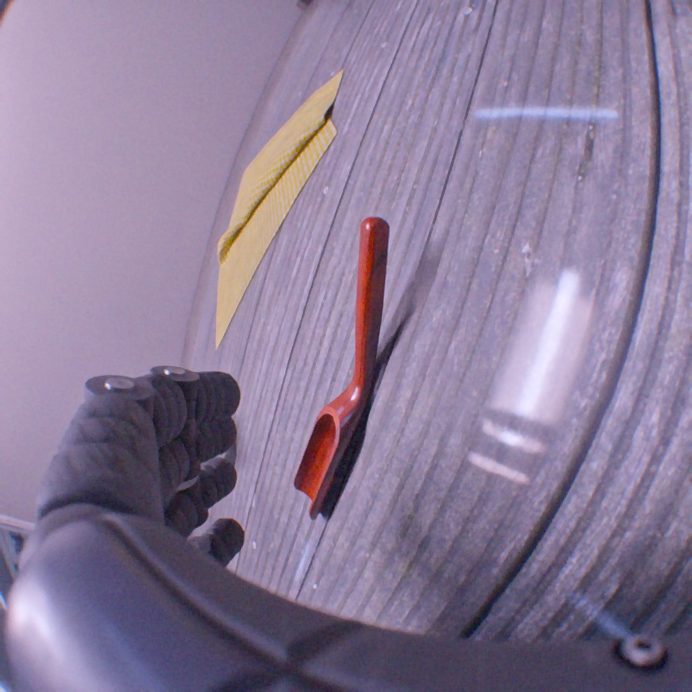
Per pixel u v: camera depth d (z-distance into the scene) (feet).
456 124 0.459
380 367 0.520
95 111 1.343
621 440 0.227
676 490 0.167
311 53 1.236
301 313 0.765
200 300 1.967
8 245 1.224
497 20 0.394
